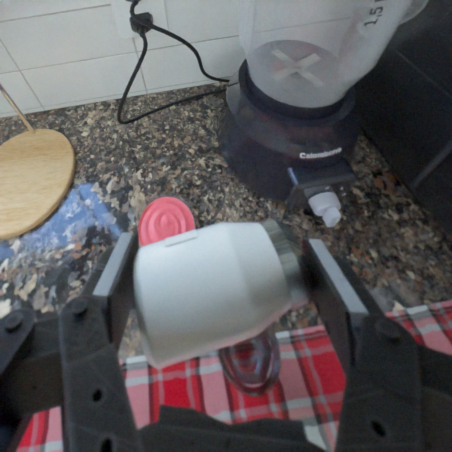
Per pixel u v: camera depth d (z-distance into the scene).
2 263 0.348
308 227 0.340
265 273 0.103
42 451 0.237
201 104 0.502
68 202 0.396
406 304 0.280
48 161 0.437
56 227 0.373
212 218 0.359
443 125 0.285
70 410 0.057
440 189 0.298
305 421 0.234
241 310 0.097
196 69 0.511
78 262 0.339
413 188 0.340
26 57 0.452
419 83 0.304
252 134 0.319
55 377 0.078
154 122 0.484
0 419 0.075
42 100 0.518
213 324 0.096
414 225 0.329
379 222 0.335
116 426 0.055
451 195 0.286
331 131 0.292
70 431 0.054
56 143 0.460
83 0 0.401
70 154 0.442
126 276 0.109
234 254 0.106
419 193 0.326
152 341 0.095
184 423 0.060
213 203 0.373
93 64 0.477
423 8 0.284
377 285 0.293
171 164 0.421
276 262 0.106
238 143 0.344
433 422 0.065
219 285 0.100
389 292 0.288
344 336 0.084
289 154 0.299
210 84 0.536
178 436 0.057
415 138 0.321
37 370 0.078
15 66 0.462
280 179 0.322
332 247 0.322
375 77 0.368
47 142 0.464
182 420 0.060
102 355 0.068
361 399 0.057
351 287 0.091
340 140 0.296
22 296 0.320
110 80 0.505
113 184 0.408
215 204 0.372
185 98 0.508
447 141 0.283
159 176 0.409
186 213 0.332
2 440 0.072
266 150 0.312
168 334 0.095
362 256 0.313
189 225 0.321
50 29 0.425
